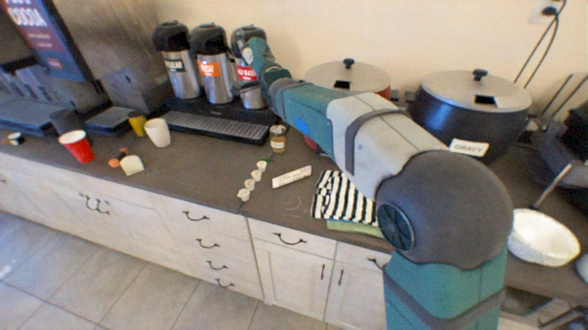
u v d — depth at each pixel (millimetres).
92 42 912
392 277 233
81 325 1342
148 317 1367
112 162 928
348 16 960
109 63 985
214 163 960
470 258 172
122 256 1651
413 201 180
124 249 1509
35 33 845
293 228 751
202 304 1415
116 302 1430
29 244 1732
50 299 1448
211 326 1330
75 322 1353
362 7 928
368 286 890
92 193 1128
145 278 1535
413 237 179
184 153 1012
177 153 1013
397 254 216
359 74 824
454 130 725
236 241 985
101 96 1248
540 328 843
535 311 846
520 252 608
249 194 832
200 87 1177
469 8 838
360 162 240
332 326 1322
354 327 1172
